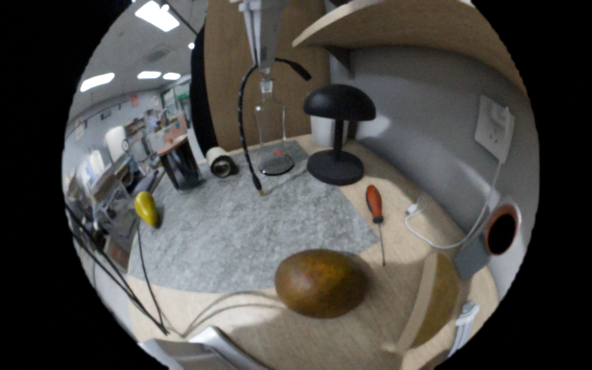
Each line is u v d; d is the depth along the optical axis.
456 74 0.073
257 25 0.078
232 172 0.315
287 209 0.221
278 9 0.064
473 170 0.097
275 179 0.287
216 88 0.341
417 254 0.122
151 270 0.077
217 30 0.212
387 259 0.132
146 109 2.734
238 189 0.264
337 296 0.063
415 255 0.122
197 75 0.312
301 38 0.234
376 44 0.193
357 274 0.080
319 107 0.194
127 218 0.463
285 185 0.270
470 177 0.105
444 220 0.148
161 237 0.142
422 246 0.129
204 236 0.168
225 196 0.247
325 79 0.454
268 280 0.125
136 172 0.890
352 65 0.321
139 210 0.130
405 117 0.237
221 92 0.356
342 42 0.231
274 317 0.084
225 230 0.183
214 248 0.154
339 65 0.378
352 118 0.184
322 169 0.280
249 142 0.491
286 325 0.076
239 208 0.223
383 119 0.305
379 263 0.130
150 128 3.079
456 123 0.118
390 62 0.205
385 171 0.292
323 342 0.053
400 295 0.082
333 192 0.248
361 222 0.189
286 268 0.085
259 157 0.368
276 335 0.063
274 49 0.122
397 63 0.189
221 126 0.418
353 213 0.205
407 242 0.144
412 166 0.253
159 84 2.946
